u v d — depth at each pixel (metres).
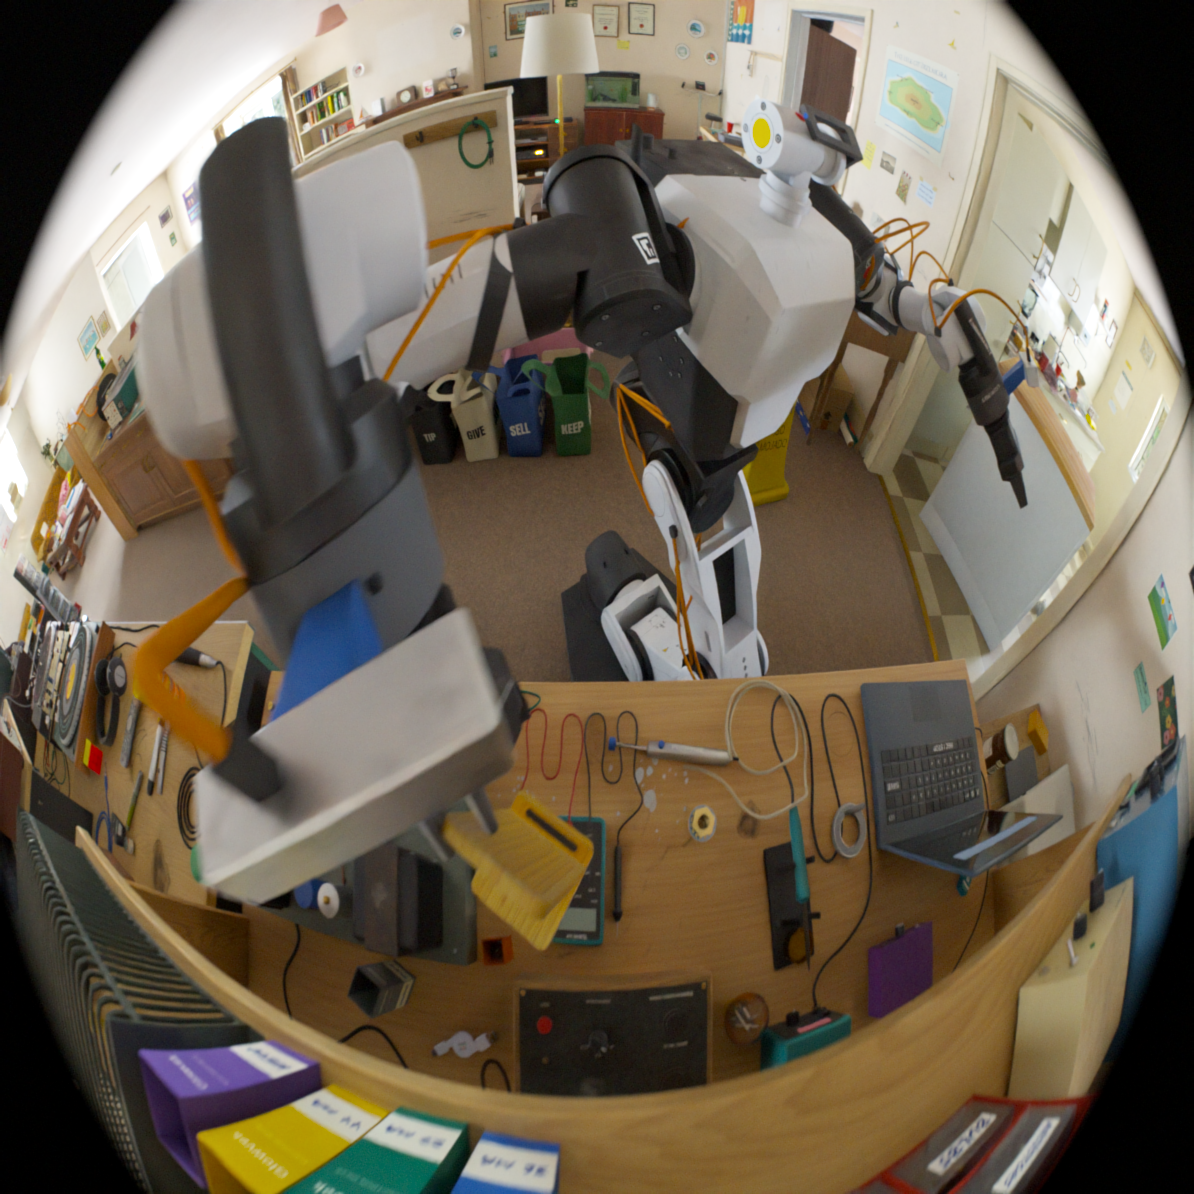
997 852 0.317
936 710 0.601
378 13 1.766
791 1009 0.452
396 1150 0.100
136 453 1.392
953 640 1.539
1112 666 0.422
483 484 1.853
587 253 0.304
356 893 0.378
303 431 0.088
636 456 1.913
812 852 0.544
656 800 0.587
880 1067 0.137
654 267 0.314
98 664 0.493
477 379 1.735
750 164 0.414
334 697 0.082
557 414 1.733
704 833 0.535
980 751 0.576
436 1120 0.136
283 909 0.436
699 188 0.349
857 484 1.897
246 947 0.443
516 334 0.342
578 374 1.880
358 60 2.142
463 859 0.490
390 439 0.137
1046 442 0.892
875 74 0.929
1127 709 0.333
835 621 1.584
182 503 1.825
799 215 0.331
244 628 0.624
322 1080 0.138
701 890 0.534
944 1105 0.107
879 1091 0.130
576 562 1.687
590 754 0.614
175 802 0.475
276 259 0.067
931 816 0.527
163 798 0.472
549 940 0.290
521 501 1.810
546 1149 0.132
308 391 0.086
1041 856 0.341
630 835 0.568
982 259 0.977
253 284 0.064
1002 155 0.467
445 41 2.295
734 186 0.366
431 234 1.581
